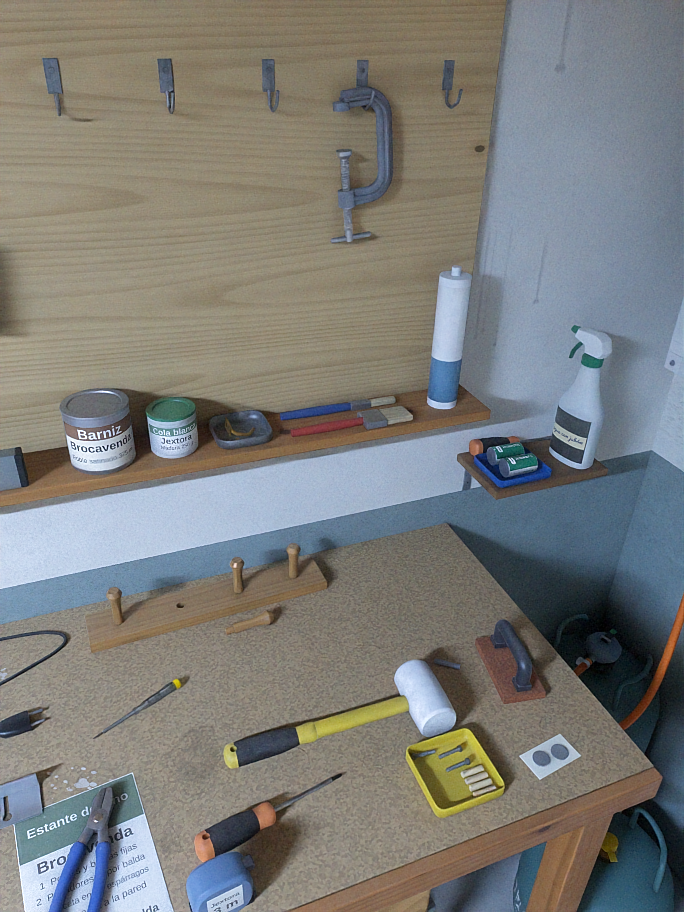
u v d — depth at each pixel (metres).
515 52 1.007
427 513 1.399
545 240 1.183
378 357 1.156
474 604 1.229
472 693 1.066
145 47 0.828
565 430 1.299
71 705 1.032
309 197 0.985
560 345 1.309
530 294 1.227
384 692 1.064
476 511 1.447
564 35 1.021
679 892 1.677
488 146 1.044
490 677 1.093
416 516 1.392
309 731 0.969
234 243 0.979
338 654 1.125
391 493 1.339
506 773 0.953
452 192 1.059
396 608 1.216
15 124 0.819
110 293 0.952
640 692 1.566
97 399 0.974
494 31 0.964
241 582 1.204
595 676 1.587
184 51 0.844
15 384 0.966
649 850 1.469
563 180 1.139
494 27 0.962
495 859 0.890
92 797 0.910
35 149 0.838
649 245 1.268
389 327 1.136
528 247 1.178
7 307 0.913
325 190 0.988
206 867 0.772
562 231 1.186
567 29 1.018
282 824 0.886
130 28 0.813
